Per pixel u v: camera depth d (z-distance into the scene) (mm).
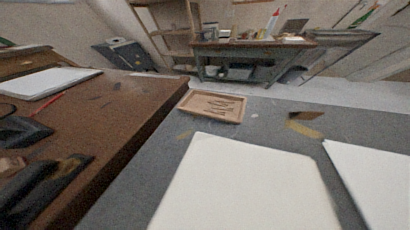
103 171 171
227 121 210
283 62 1491
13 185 116
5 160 164
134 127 222
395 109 1095
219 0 1005
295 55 912
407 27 1094
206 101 269
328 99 1264
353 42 862
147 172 156
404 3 1251
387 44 1210
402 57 1099
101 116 253
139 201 132
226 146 166
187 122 225
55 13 1139
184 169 145
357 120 206
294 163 144
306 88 1457
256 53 981
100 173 167
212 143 172
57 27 1175
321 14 935
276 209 111
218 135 197
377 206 115
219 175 136
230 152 159
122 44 1339
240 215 109
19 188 115
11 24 944
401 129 187
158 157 172
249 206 113
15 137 190
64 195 141
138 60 1558
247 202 116
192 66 1946
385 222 106
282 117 222
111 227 117
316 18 968
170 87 338
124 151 201
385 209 113
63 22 1204
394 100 1194
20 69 825
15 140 185
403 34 1109
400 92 1292
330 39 879
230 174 137
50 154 186
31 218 121
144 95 311
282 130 198
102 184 191
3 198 109
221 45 955
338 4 856
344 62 1631
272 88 1500
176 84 351
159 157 172
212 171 140
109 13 1391
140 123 230
